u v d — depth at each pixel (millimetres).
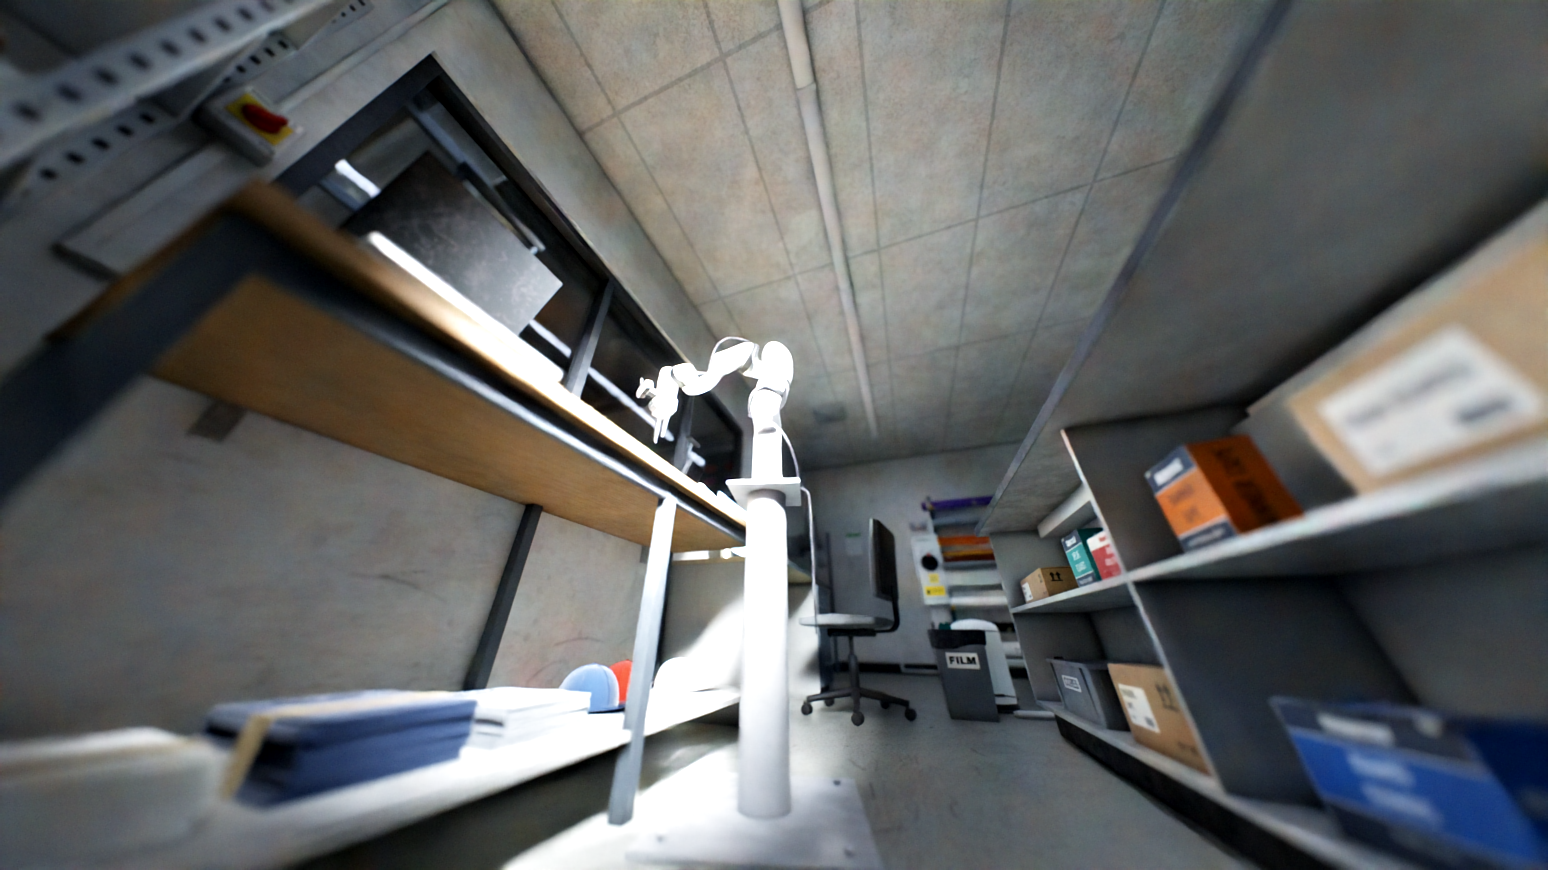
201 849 358
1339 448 414
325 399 723
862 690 1903
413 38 1198
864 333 3137
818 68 1680
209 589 692
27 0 584
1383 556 542
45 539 565
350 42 1034
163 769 382
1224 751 648
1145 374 779
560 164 1745
